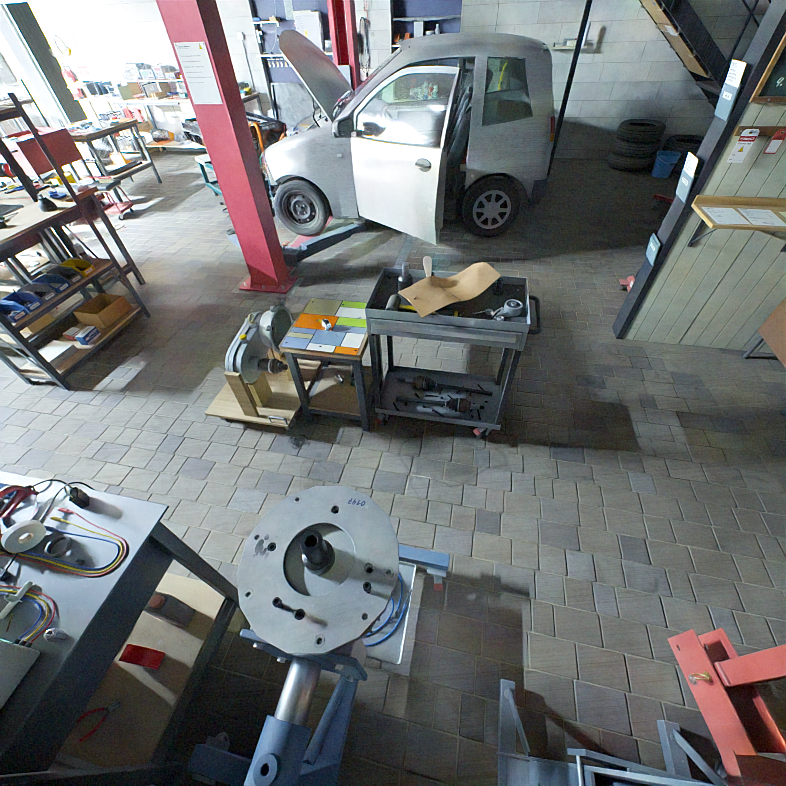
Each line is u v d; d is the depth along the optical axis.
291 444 2.169
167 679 1.275
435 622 1.519
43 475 2.083
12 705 0.707
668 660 1.405
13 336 2.210
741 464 1.970
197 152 6.861
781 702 1.311
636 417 2.212
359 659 0.792
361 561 0.761
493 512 1.836
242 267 3.699
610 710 1.313
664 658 1.410
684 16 3.849
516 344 1.593
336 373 2.340
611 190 4.776
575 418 2.224
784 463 1.965
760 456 2.000
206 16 2.161
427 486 1.947
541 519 1.804
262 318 2.032
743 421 2.165
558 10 4.698
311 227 4.035
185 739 1.301
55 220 2.346
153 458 2.136
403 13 5.153
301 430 2.239
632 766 0.568
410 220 3.389
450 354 2.669
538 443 2.110
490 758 1.241
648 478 1.933
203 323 3.051
